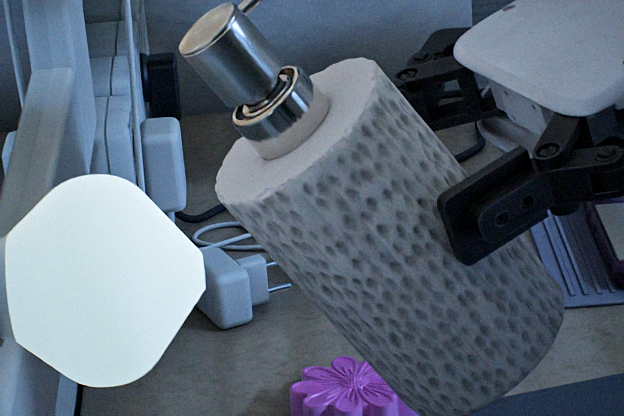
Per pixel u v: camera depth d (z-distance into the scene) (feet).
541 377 3.716
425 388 2.346
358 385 3.581
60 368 1.631
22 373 2.178
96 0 4.607
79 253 1.578
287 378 3.796
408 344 2.297
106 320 1.580
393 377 2.368
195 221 4.577
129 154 3.740
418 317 2.271
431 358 2.301
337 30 5.390
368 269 2.238
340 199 2.194
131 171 3.754
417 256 2.237
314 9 5.362
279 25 5.374
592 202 4.365
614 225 4.212
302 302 4.129
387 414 3.504
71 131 3.033
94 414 3.716
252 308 4.120
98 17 4.507
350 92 2.258
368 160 2.191
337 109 2.244
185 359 3.912
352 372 3.648
